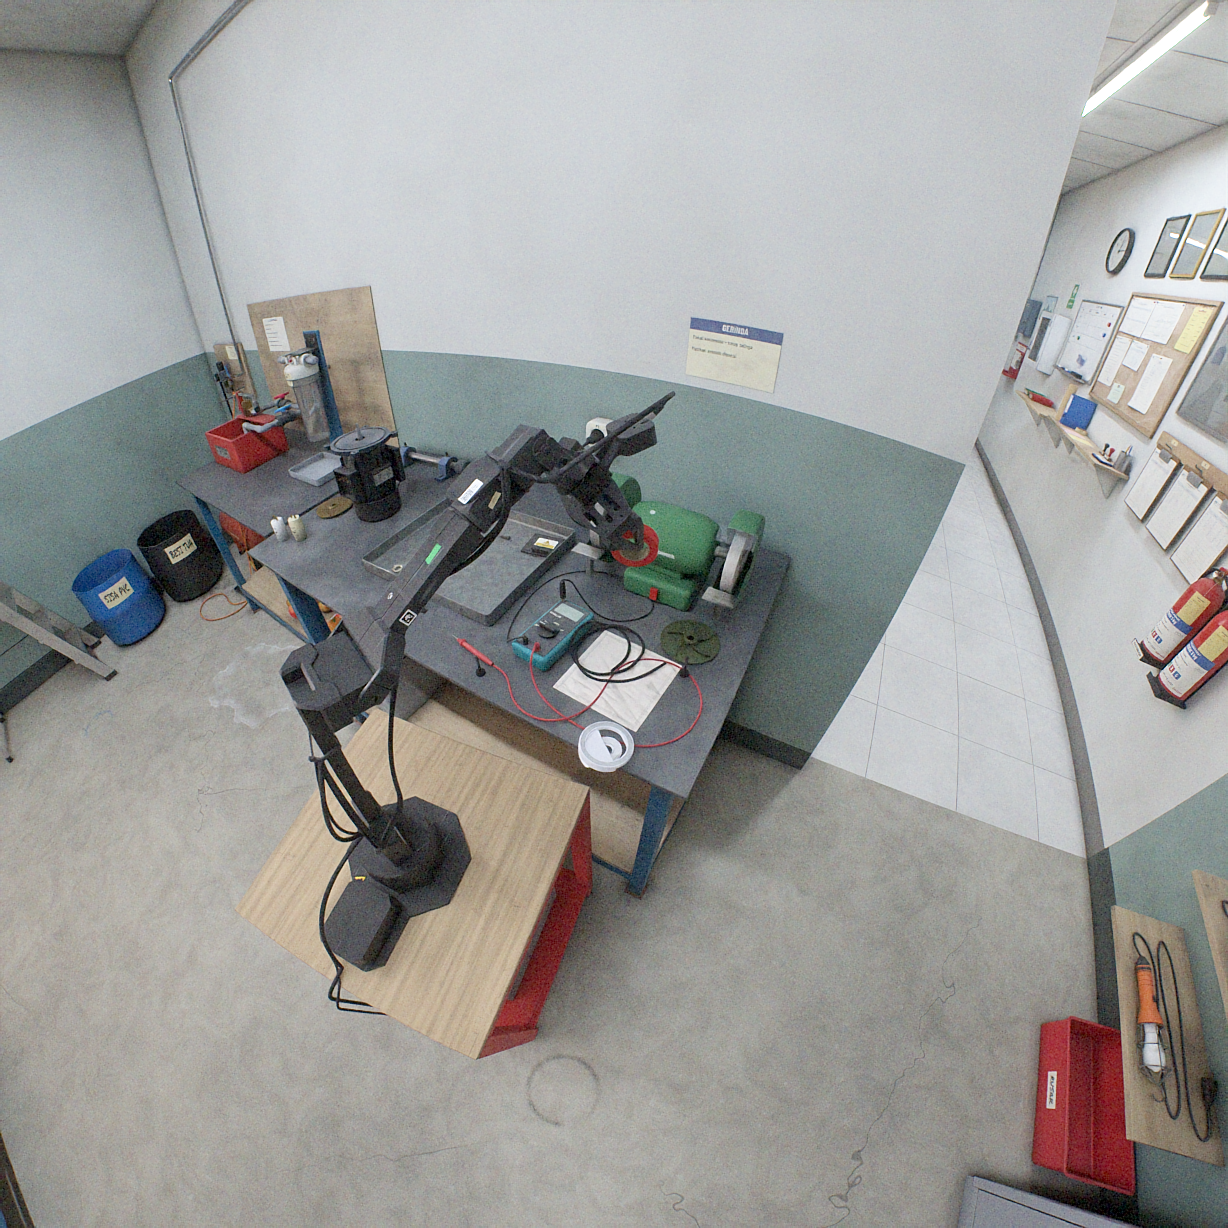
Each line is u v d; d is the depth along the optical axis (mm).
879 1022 946
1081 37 292
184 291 1730
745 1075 882
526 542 1139
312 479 1451
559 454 476
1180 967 638
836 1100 807
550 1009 1022
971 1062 814
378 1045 898
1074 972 928
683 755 729
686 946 1160
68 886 1003
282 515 1330
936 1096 768
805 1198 637
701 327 901
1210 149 937
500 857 700
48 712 1516
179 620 2056
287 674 411
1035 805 1396
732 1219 618
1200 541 1055
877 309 712
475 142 815
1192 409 1159
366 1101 784
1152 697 1163
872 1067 857
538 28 597
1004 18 324
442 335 1224
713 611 978
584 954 1142
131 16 760
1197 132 974
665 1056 931
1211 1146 361
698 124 635
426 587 449
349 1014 946
